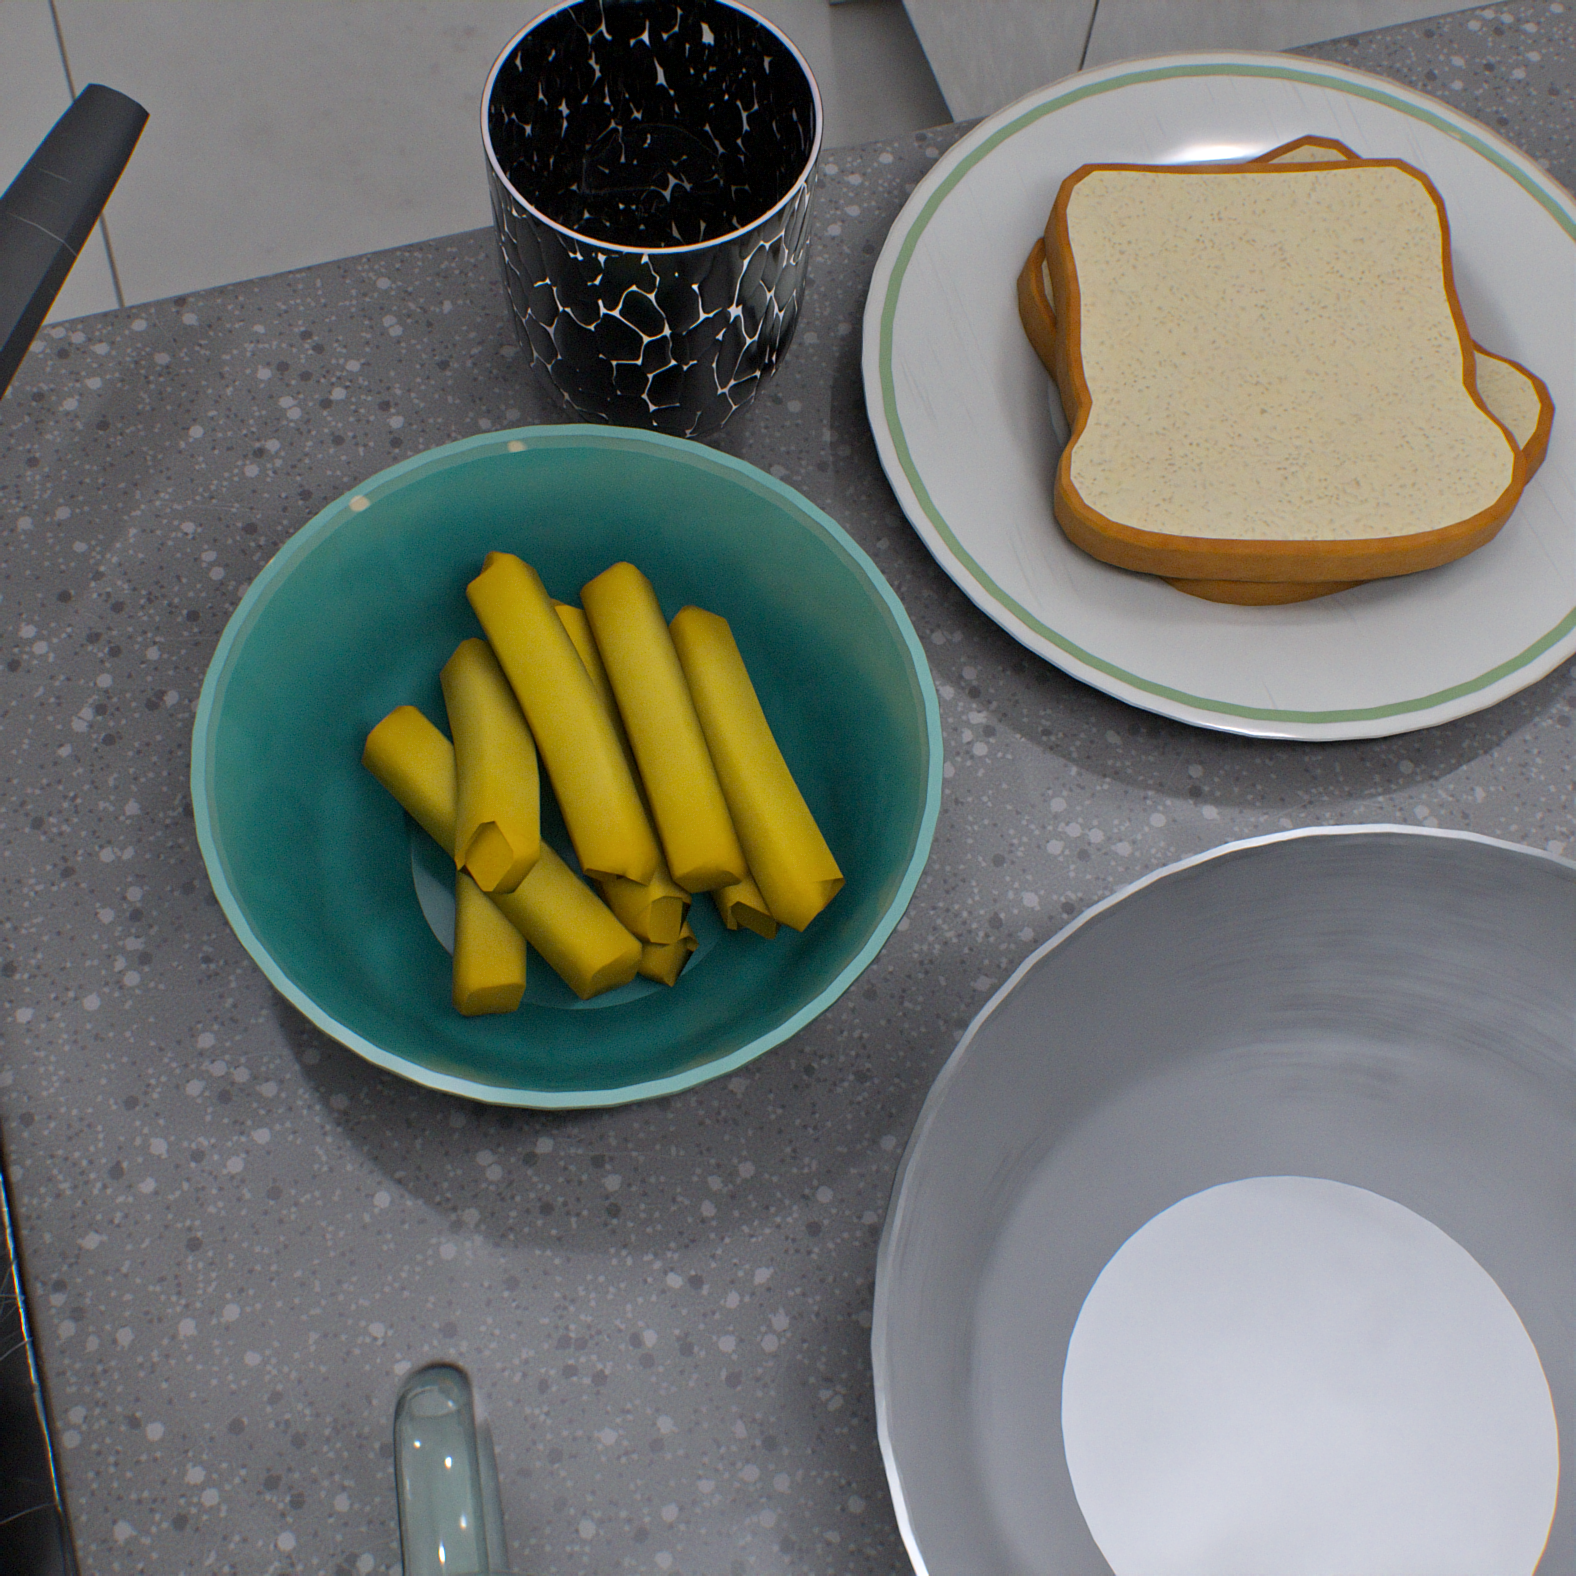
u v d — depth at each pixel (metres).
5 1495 0.434
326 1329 0.456
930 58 1.566
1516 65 0.608
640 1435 0.450
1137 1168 0.461
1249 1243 0.465
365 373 0.551
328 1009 0.420
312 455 0.541
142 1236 0.462
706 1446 0.449
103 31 1.745
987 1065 0.402
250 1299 0.457
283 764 0.466
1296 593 0.519
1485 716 0.525
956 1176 0.407
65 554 0.527
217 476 0.538
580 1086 0.419
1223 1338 0.457
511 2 1.775
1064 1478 0.442
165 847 0.498
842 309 0.566
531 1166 0.471
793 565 0.476
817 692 0.486
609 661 0.471
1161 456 0.513
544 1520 0.442
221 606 0.523
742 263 0.461
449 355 0.555
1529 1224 0.459
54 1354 0.451
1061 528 0.524
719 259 0.455
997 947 0.496
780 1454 0.449
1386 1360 0.456
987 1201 0.428
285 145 1.707
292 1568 0.437
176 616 0.521
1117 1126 0.455
